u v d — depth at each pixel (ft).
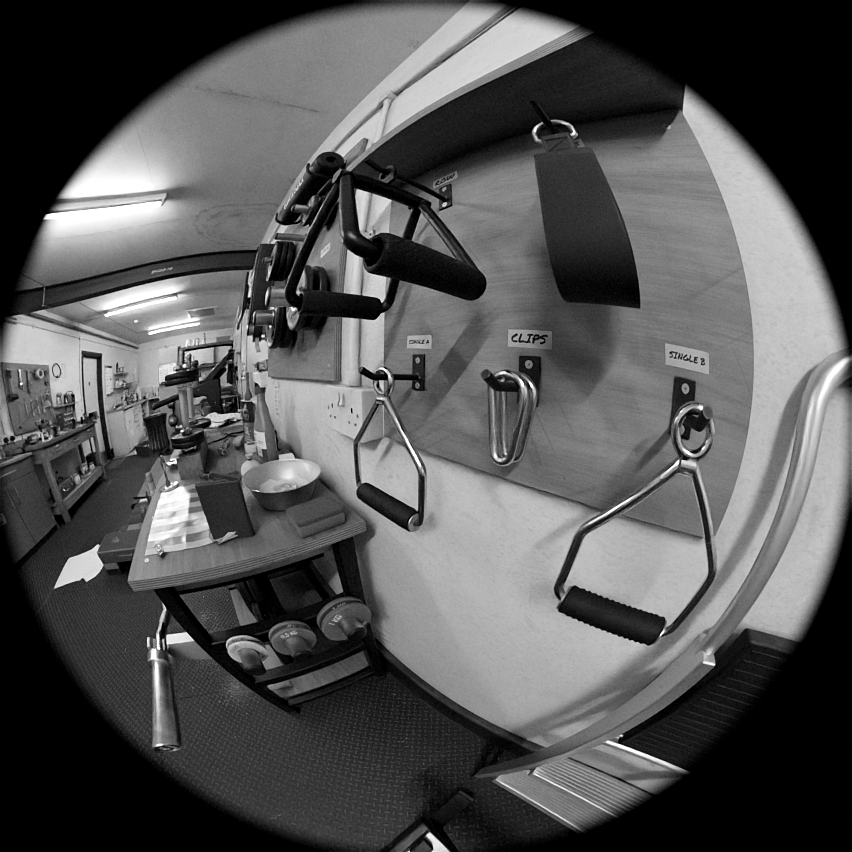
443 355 0.985
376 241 0.455
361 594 1.725
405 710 1.682
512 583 0.955
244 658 0.836
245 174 2.104
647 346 0.459
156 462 7.670
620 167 0.261
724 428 0.295
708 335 0.295
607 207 0.234
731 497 0.287
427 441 1.125
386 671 2.341
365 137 1.183
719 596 0.235
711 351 0.299
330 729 1.175
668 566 0.454
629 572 0.572
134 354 10.391
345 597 1.561
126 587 1.517
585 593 0.503
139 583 0.462
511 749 0.831
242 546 1.077
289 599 3.042
